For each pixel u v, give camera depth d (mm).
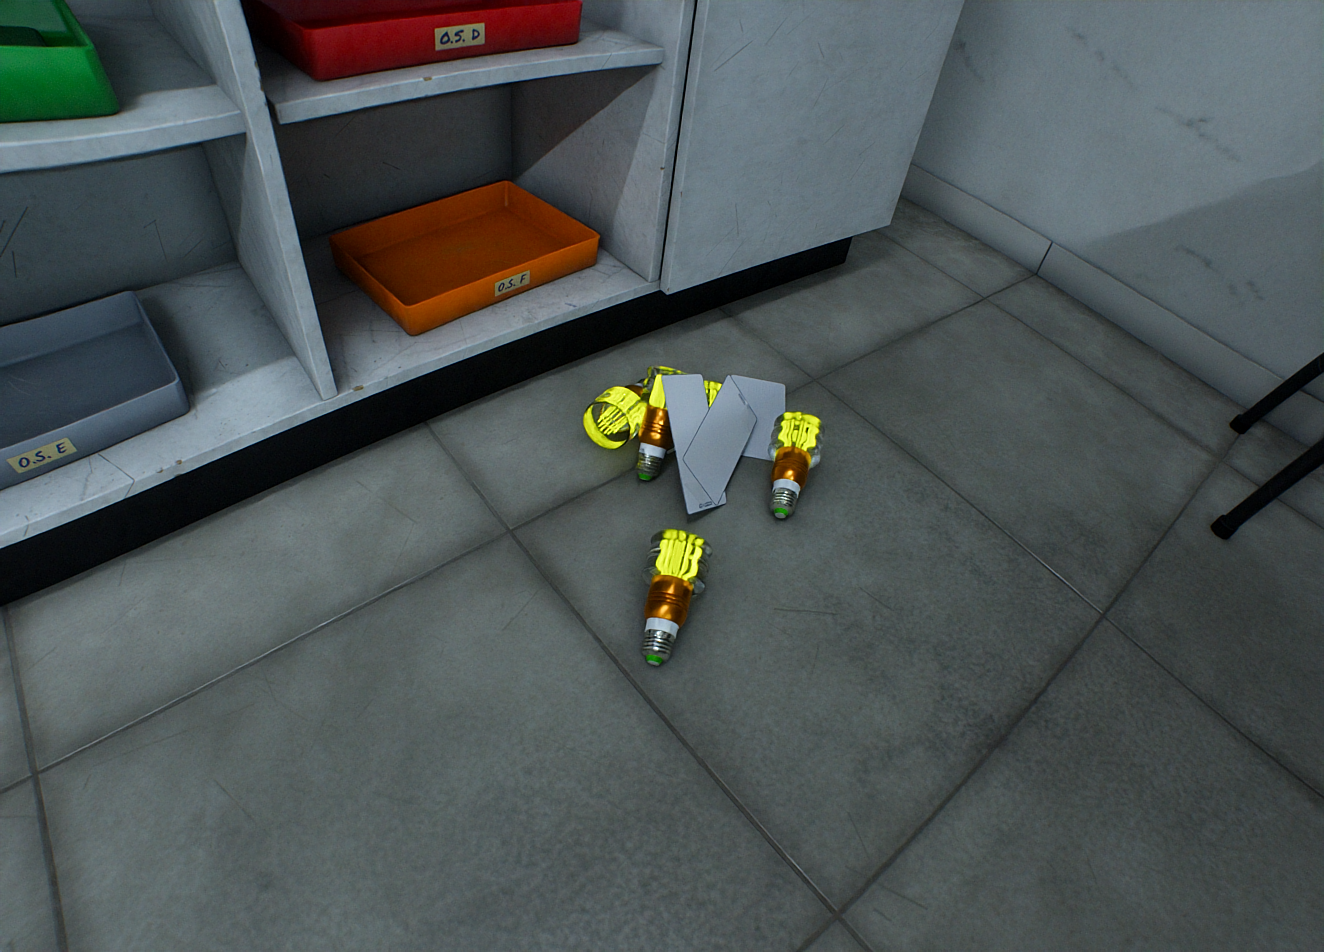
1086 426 924
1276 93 847
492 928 456
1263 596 749
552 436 786
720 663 622
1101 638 683
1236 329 996
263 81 487
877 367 946
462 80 534
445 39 529
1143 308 1092
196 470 616
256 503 676
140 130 411
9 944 410
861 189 940
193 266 753
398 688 568
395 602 623
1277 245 910
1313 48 810
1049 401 951
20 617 557
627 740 564
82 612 568
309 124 736
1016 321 1090
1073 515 801
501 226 879
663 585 619
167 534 636
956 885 507
